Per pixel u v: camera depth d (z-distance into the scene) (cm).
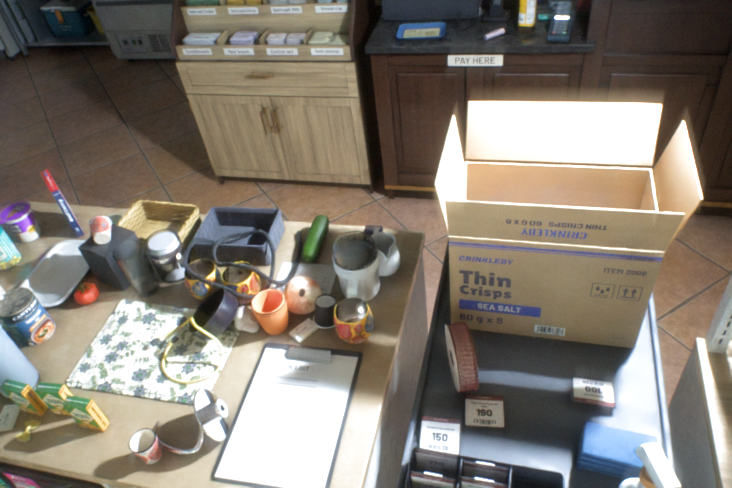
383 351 128.4
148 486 112.3
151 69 462.1
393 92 265.6
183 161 361.3
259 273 138.8
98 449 119.4
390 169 292.6
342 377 124.2
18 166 379.9
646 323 132.0
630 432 108.1
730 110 233.2
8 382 123.2
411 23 255.1
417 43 244.6
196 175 348.7
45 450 120.6
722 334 115.2
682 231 269.2
